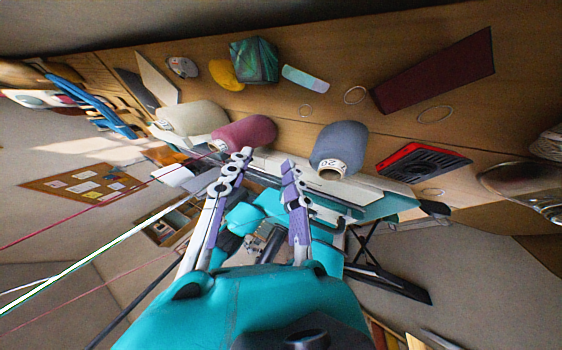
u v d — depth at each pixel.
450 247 0.778
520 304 0.498
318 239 0.404
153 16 0.202
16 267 1.309
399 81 0.124
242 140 0.213
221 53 0.225
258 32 0.179
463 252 0.716
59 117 1.170
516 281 0.529
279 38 0.173
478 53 0.095
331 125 0.202
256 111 0.289
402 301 0.869
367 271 0.887
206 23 0.213
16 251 1.307
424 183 0.236
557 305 0.439
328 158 0.134
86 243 1.766
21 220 1.248
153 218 0.170
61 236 1.530
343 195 0.271
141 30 0.263
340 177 0.122
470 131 0.157
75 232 1.619
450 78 0.109
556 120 0.125
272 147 0.361
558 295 0.446
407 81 0.121
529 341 0.451
